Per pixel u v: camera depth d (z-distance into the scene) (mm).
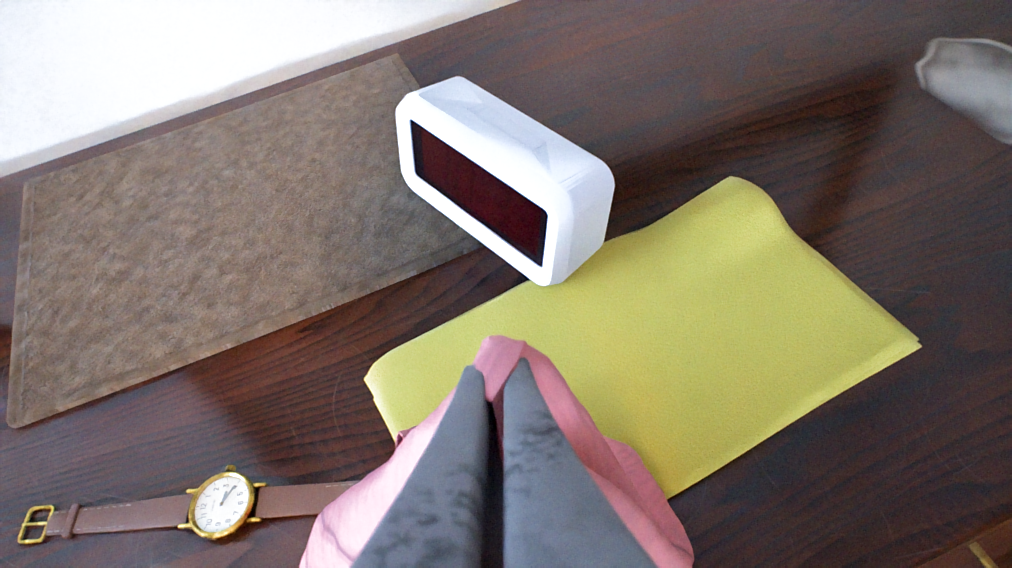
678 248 371
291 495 308
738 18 501
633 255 372
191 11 487
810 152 407
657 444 302
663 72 472
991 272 339
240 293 388
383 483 123
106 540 310
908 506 276
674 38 495
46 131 508
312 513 303
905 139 403
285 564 293
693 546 277
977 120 406
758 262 359
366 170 441
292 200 432
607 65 485
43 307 401
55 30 462
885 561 265
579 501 61
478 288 374
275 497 308
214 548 302
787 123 425
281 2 507
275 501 307
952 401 301
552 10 539
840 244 362
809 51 466
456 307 368
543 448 72
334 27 537
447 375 339
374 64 516
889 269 348
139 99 518
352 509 136
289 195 435
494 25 536
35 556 310
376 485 125
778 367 318
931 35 460
